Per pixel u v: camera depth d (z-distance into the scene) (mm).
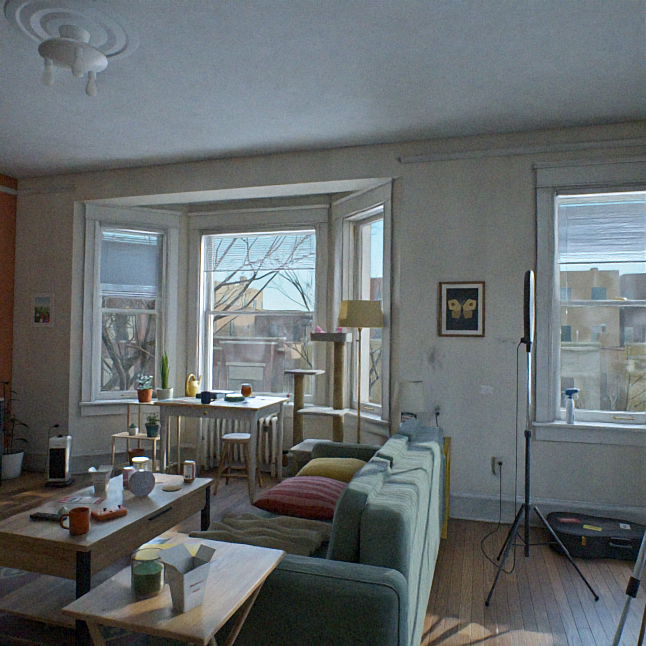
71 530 2190
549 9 2317
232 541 2045
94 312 4869
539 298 3626
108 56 2745
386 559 1596
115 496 2731
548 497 3595
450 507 3771
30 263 4946
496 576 2567
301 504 2399
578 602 2557
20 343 4957
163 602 1230
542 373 3608
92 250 4868
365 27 2484
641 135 3483
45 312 4862
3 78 3016
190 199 4715
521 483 3648
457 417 3784
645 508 3416
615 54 2673
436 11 2351
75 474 4763
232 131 3792
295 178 4191
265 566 1432
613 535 3075
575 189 3592
